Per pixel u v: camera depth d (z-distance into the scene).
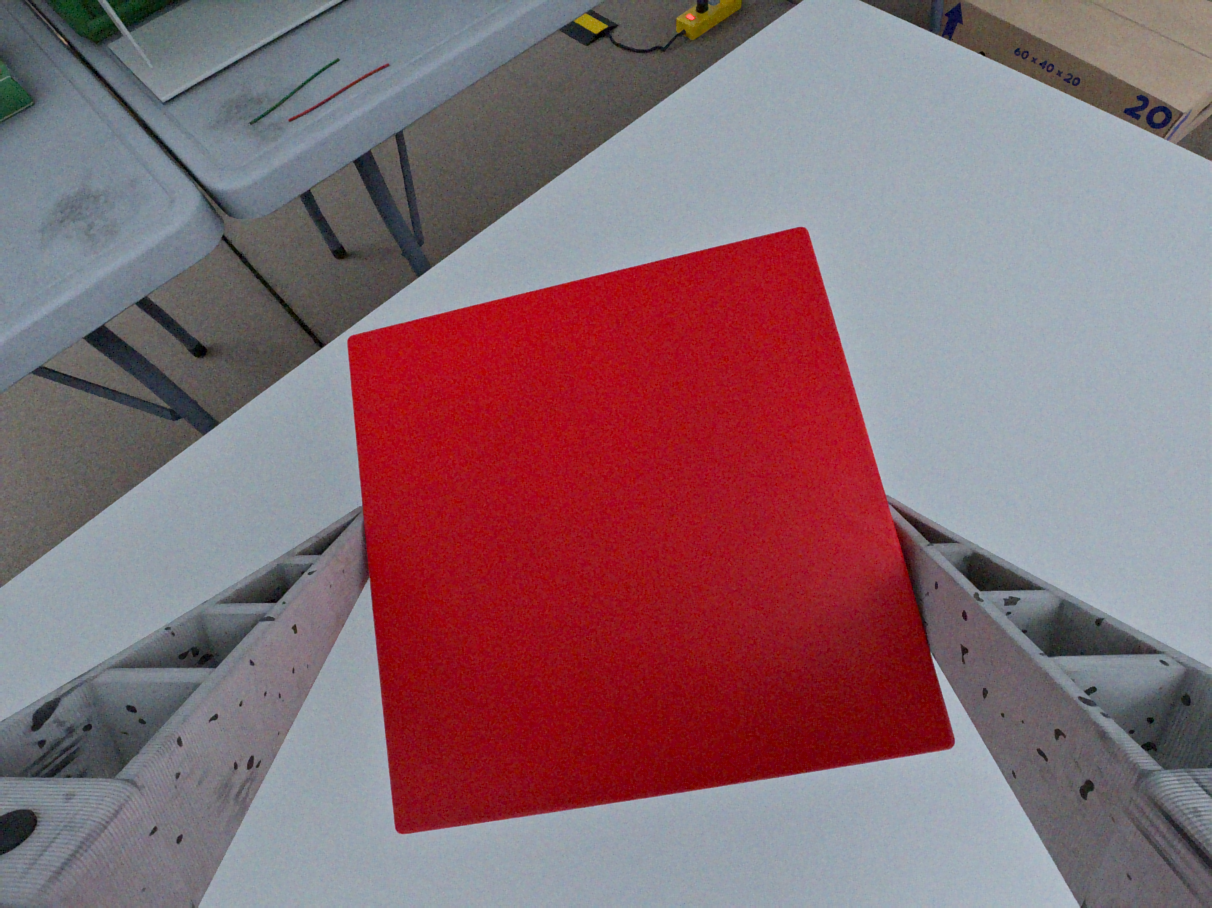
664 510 0.108
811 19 0.553
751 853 0.291
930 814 0.292
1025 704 0.074
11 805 0.058
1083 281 0.412
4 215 0.605
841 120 0.495
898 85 0.507
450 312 0.122
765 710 0.099
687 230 0.457
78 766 0.074
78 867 0.054
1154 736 0.075
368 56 0.667
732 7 1.829
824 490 0.105
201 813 0.070
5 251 0.583
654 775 0.099
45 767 0.071
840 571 0.102
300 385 0.425
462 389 0.118
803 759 0.097
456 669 0.107
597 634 0.105
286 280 1.534
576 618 0.106
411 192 1.018
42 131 0.659
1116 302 0.403
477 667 0.107
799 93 0.512
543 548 0.109
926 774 0.299
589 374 0.115
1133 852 0.058
